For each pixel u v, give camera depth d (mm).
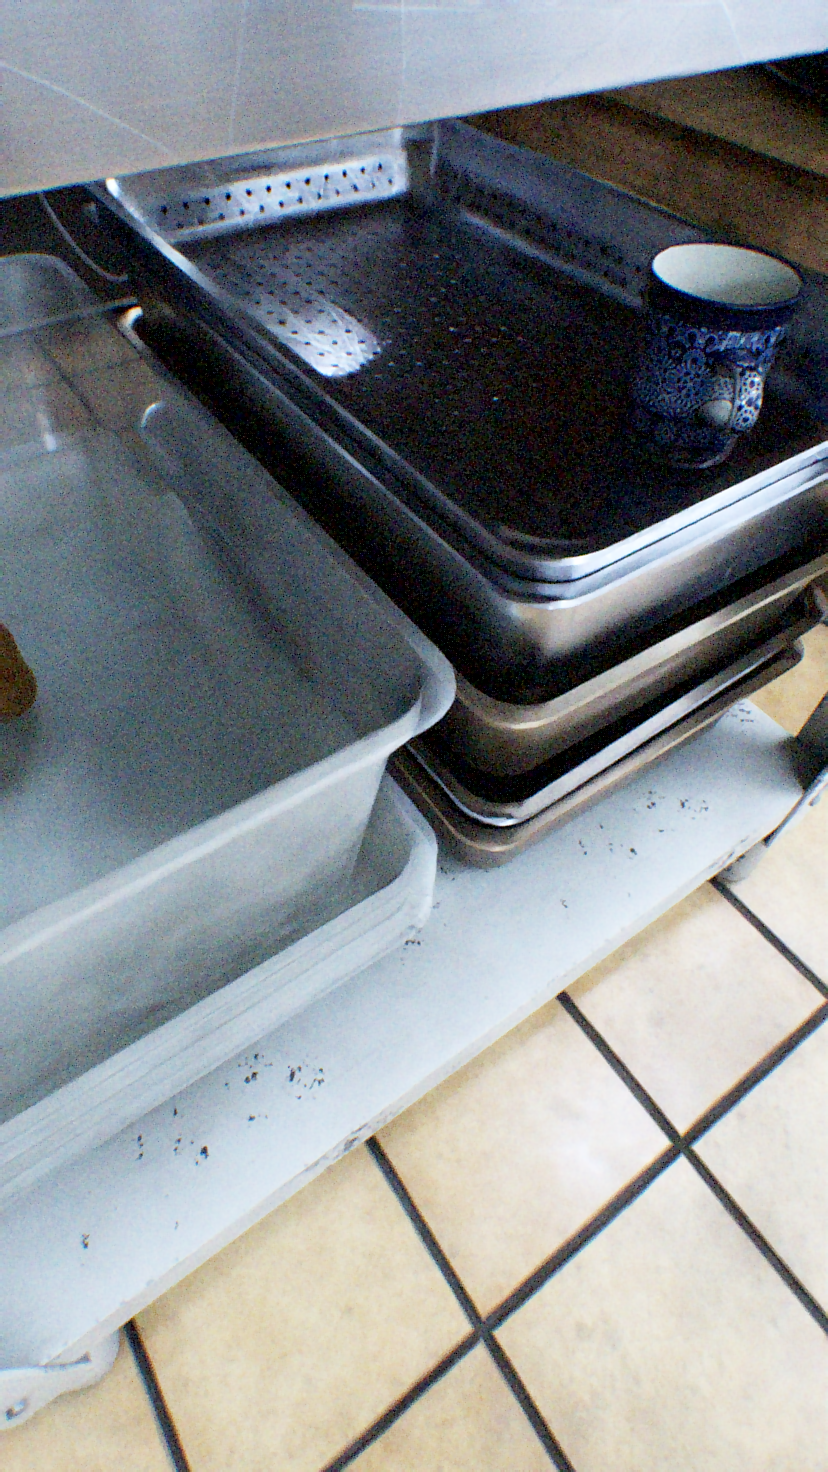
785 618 566
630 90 893
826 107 871
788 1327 539
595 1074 639
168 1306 537
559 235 587
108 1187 434
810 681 920
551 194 586
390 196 679
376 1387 513
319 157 632
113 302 1388
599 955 554
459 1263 557
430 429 460
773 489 360
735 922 726
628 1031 662
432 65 80
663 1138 611
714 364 390
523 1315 539
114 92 66
